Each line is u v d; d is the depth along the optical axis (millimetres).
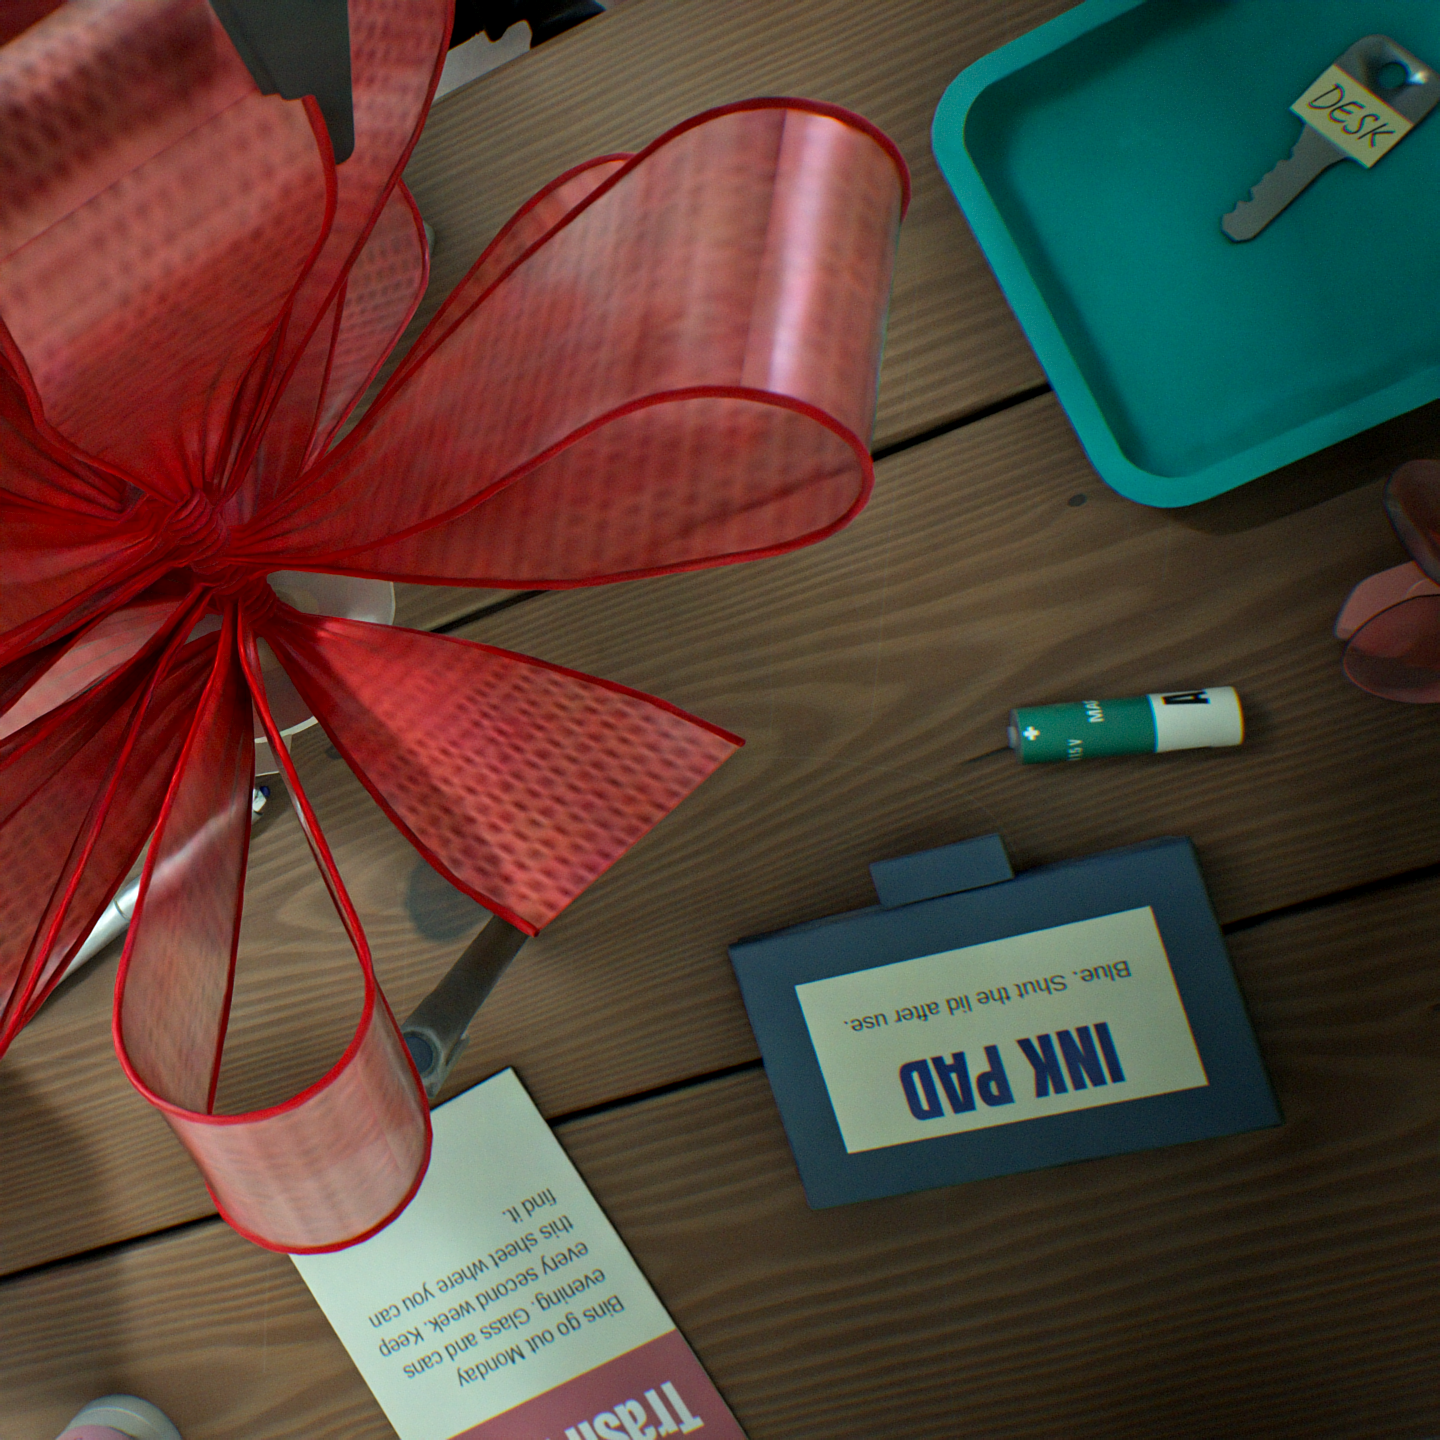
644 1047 479
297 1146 123
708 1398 477
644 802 144
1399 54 398
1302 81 407
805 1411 471
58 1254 547
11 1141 549
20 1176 549
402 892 500
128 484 163
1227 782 427
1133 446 419
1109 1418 445
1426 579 389
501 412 134
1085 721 424
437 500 137
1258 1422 434
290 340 165
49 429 124
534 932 138
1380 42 399
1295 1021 425
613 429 142
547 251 138
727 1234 475
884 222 121
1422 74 397
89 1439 512
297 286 132
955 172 417
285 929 513
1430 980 415
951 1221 455
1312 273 409
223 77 110
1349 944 420
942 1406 459
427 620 491
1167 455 417
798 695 459
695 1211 477
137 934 132
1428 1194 418
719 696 466
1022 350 435
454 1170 497
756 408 134
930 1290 458
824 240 117
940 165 419
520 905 140
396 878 500
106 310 114
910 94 439
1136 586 430
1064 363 412
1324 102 404
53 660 159
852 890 458
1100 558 433
